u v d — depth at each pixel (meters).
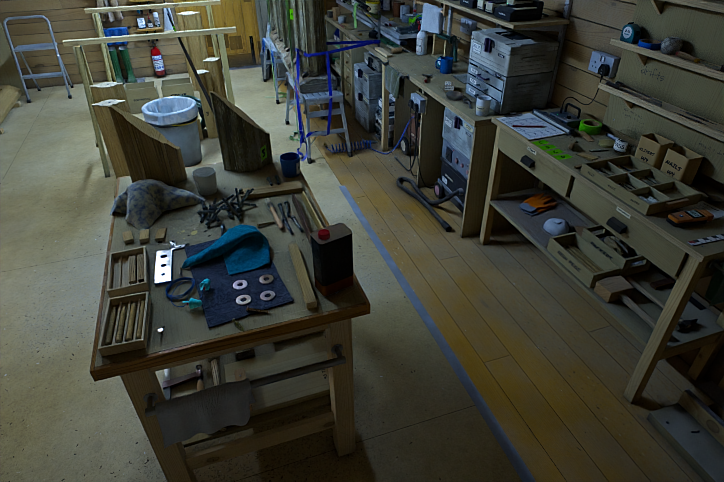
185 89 4.946
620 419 2.010
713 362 2.115
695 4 1.730
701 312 2.064
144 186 1.802
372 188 3.613
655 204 1.778
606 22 2.302
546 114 2.528
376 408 2.065
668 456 1.876
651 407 2.055
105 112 3.389
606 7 2.285
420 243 3.038
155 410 1.358
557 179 2.216
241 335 1.328
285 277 1.525
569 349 2.321
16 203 3.488
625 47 2.042
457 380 2.180
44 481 1.821
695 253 1.616
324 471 1.842
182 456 1.606
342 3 4.805
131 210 1.766
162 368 1.392
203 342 1.306
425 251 2.969
